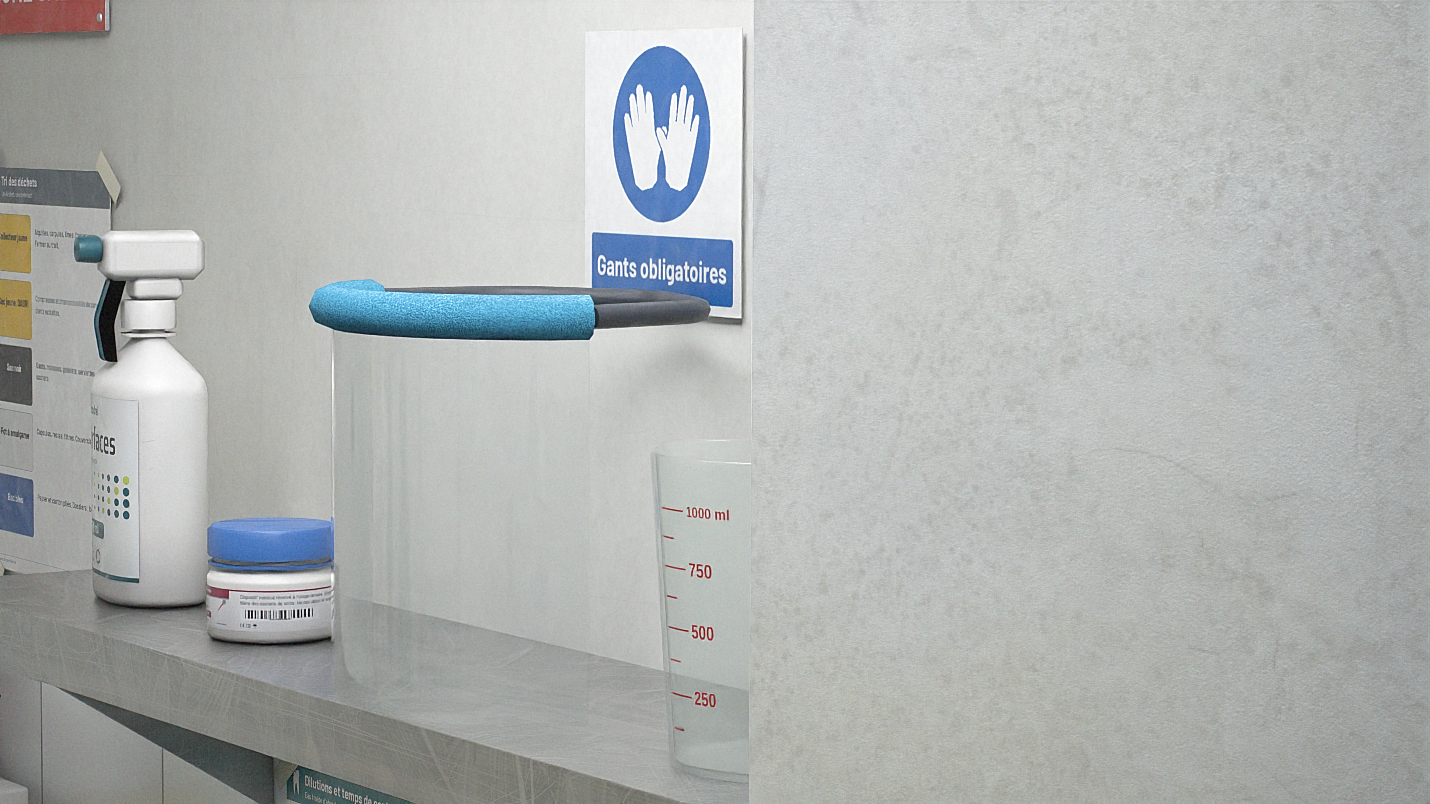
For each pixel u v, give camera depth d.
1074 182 1.137
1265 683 1.074
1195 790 1.102
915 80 1.203
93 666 1.995
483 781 1.647
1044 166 1.149
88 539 2.518
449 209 2.093
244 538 1.997
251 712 1.838
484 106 2.055
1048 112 1.146
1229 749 1.089
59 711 2.572
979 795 1.190
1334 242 1.042
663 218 1.900
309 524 2.031
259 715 1.831
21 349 2.600
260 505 2.307
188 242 2.169
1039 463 1.157
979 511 1.184
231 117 2.318
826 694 1.259
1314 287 1.050
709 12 1.863
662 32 1.893
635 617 1.946
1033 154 1.153
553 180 1.997
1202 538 1.094
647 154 1.910
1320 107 1.045
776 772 1.287
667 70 1.891
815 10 1.248
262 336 2.295
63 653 2.028
